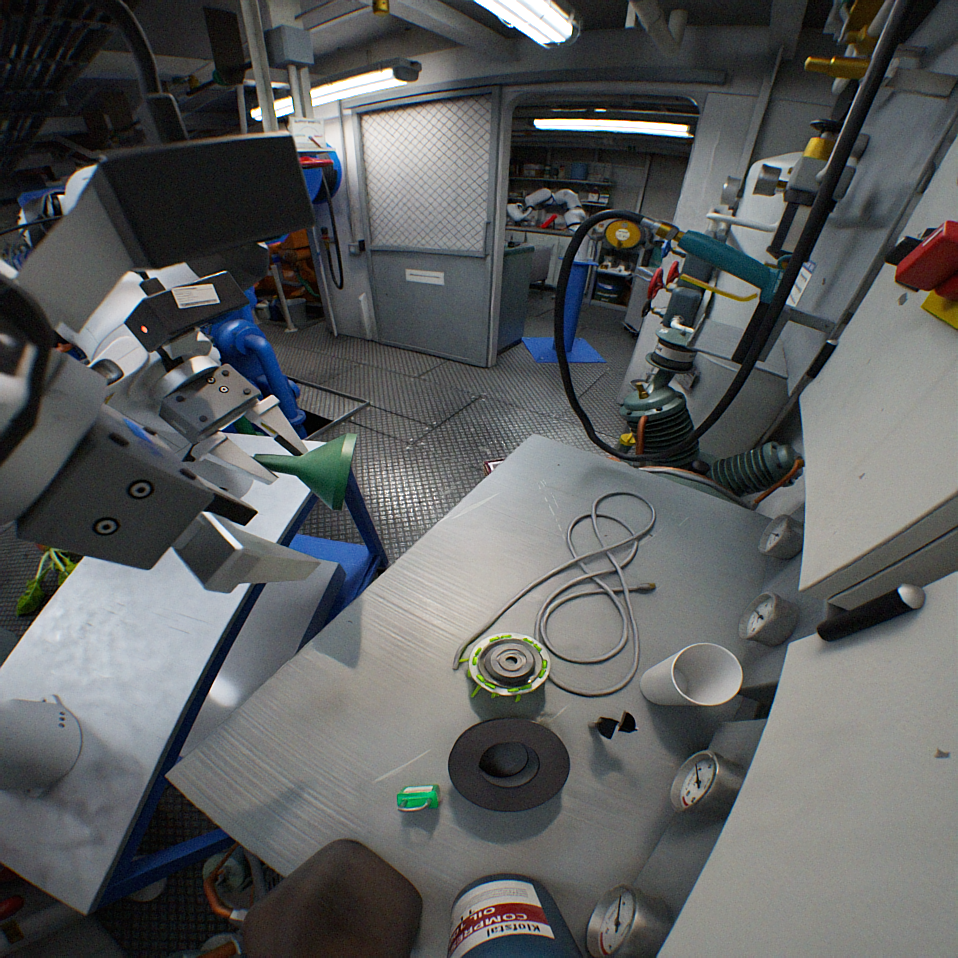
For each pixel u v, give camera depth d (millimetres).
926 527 114
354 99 1380
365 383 2489
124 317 217
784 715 121
